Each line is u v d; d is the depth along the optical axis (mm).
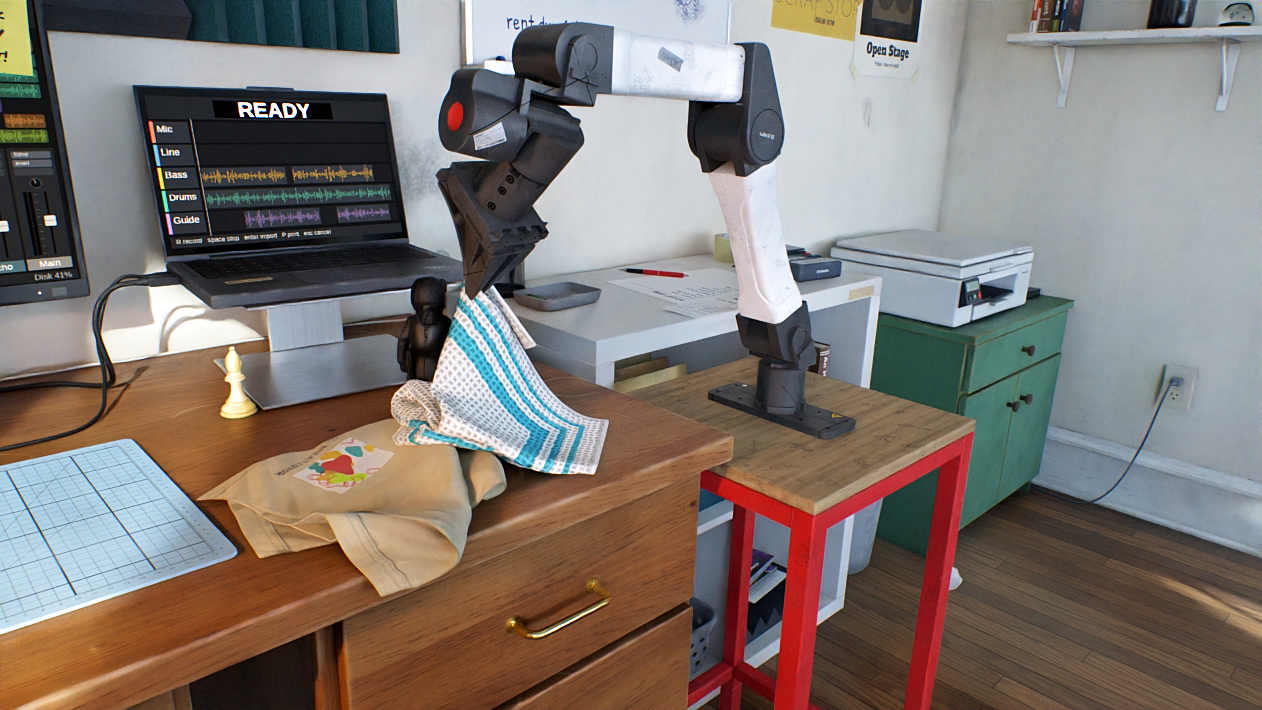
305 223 1128
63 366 1075
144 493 730
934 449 1031
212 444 844
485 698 761
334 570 628
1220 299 2162
